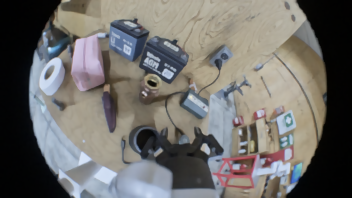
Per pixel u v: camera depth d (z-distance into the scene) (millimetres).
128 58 362
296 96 785
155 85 282
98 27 341
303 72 579
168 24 320
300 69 682
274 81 1570
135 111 291
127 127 251
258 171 588
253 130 1668
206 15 254
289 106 938
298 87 751
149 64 359
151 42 285
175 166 73
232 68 398
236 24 239
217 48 350
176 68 348
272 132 1145
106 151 176
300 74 691
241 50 314
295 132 552
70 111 147
